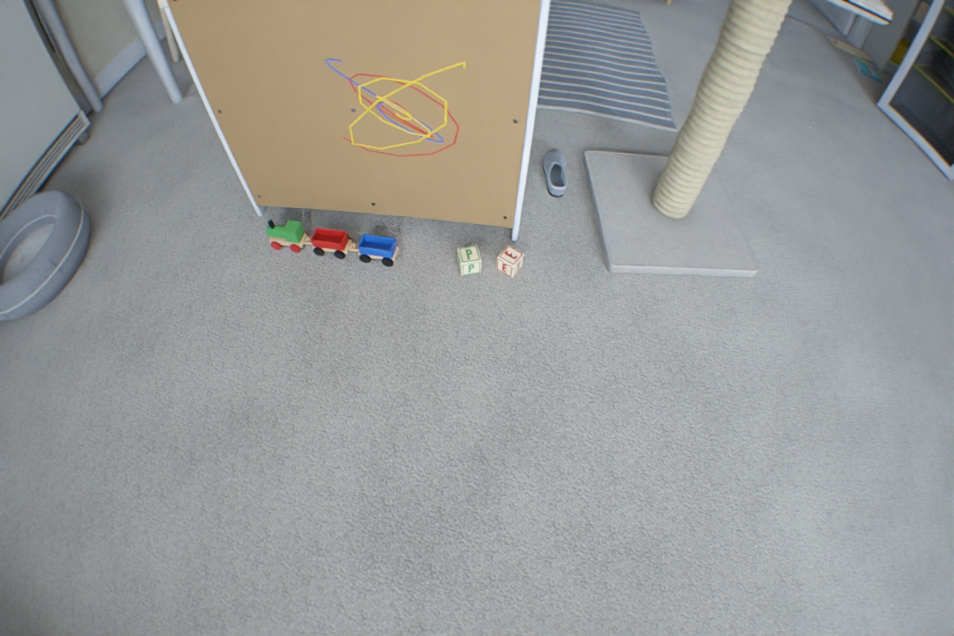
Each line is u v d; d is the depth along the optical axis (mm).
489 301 861
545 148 1094
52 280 808
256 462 696
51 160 1053
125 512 633
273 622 568
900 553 581
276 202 922
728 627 560
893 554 583
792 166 1119
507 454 715
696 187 855
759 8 514
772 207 1022
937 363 790
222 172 1056
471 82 626
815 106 1327
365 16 545
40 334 806
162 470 677
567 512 667
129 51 1388
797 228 988
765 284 895
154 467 679
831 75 1505
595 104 1190
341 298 862
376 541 641
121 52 1349
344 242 882
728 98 660
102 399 737
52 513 611
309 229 951
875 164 1178
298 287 874
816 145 1190
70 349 790
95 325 822
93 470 664
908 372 781
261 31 569
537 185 1023
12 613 486
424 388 772
